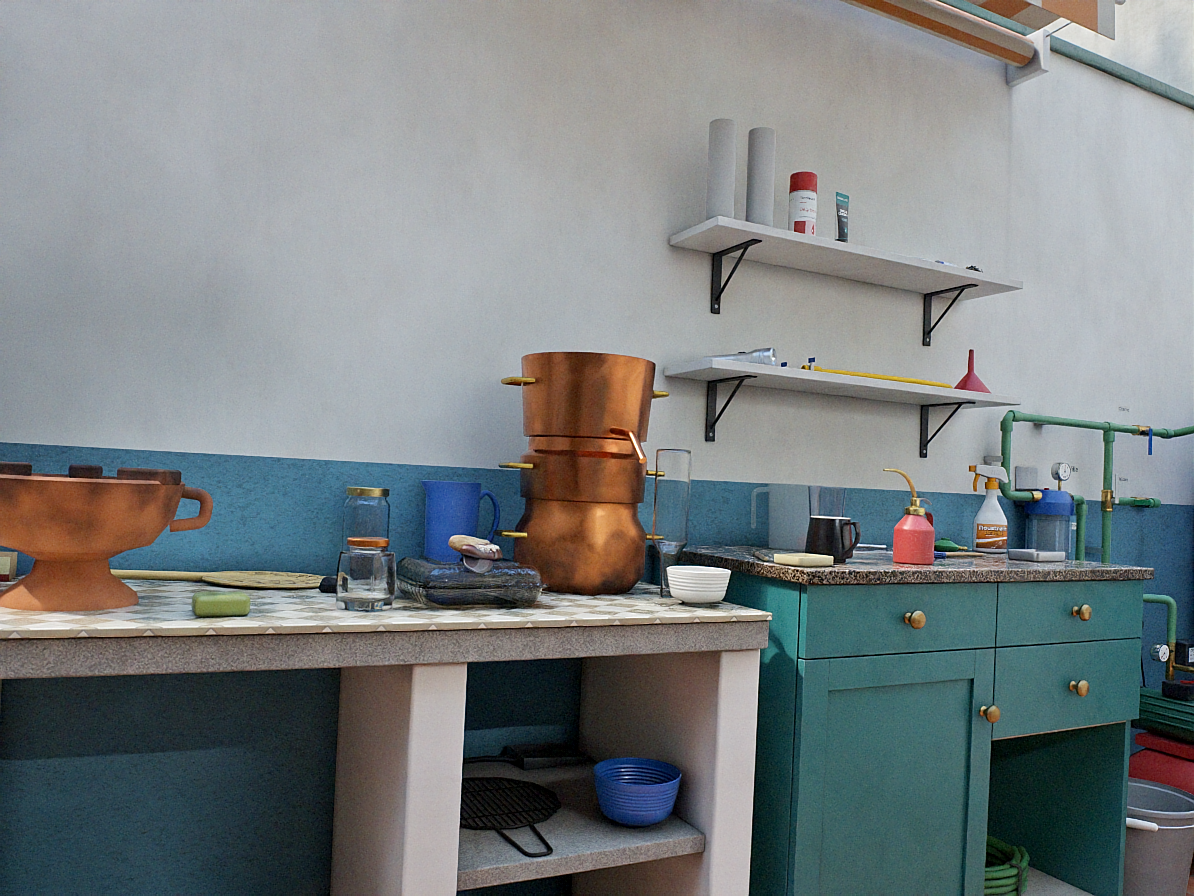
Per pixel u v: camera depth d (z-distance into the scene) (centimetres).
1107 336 274.8
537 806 156.3
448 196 182.4
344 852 158.8
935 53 244.3
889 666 161.8
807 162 223.5
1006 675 175.4
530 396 166.4
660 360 203.7
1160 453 285.9
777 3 220.4
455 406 182.3
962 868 170.5
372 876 138.9
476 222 184.9
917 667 164.9
